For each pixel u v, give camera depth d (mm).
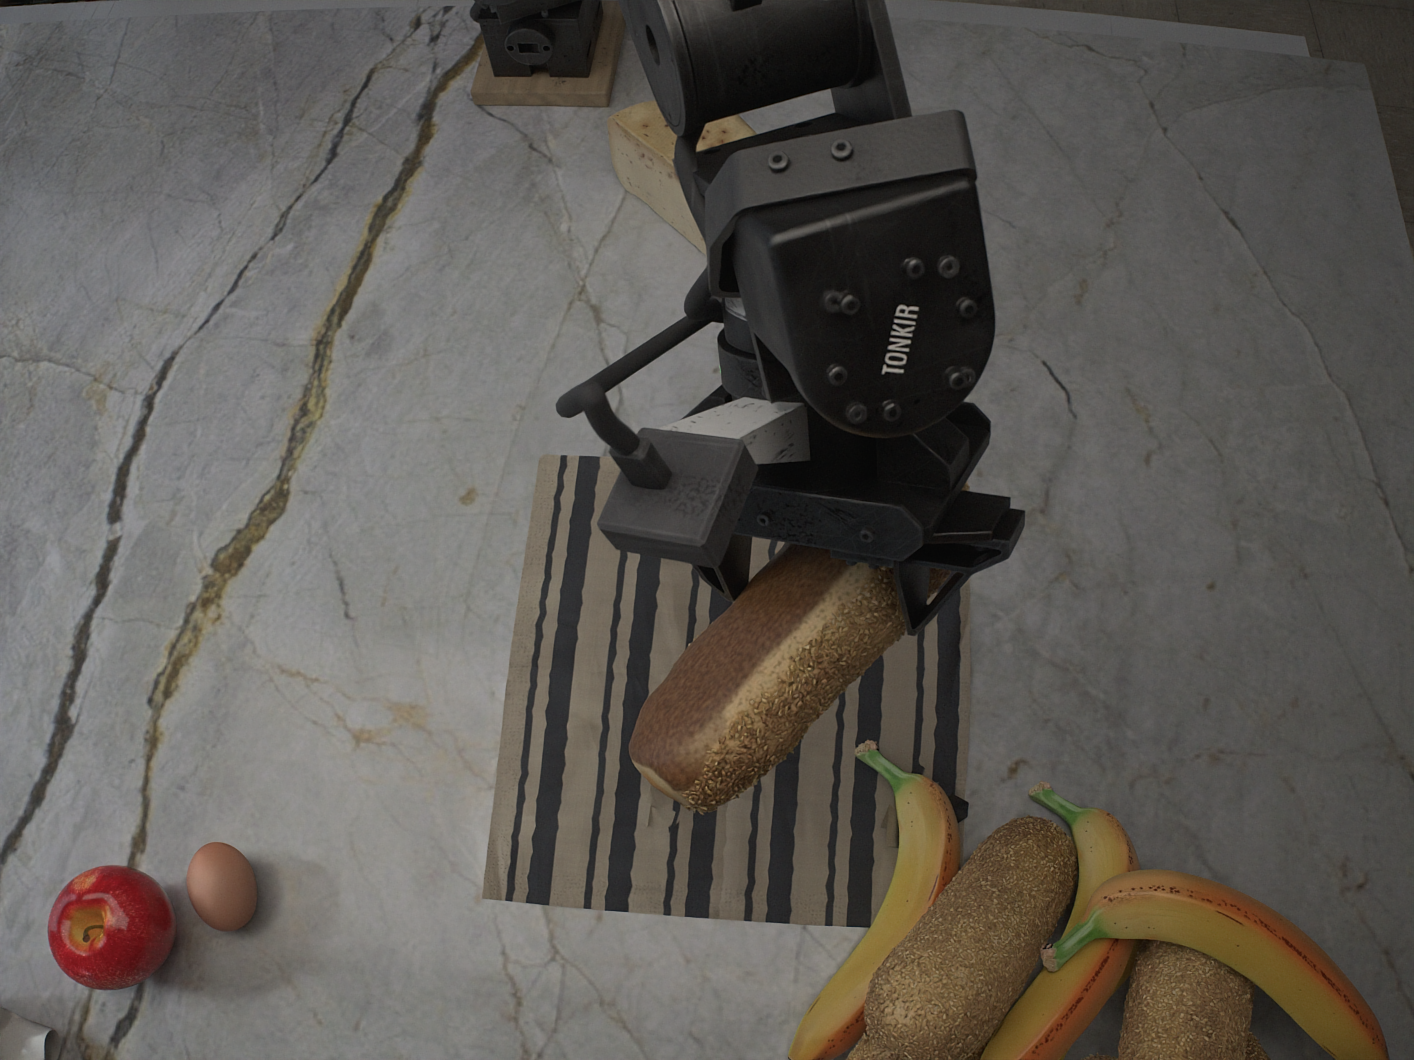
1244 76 888
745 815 676
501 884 667
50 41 997
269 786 699
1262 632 700
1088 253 822
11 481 801
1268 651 695
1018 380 782
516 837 678
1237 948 534
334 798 694
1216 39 910
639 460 305
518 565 749
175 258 873
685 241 844
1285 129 863
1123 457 754
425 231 864
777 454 352
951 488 379
